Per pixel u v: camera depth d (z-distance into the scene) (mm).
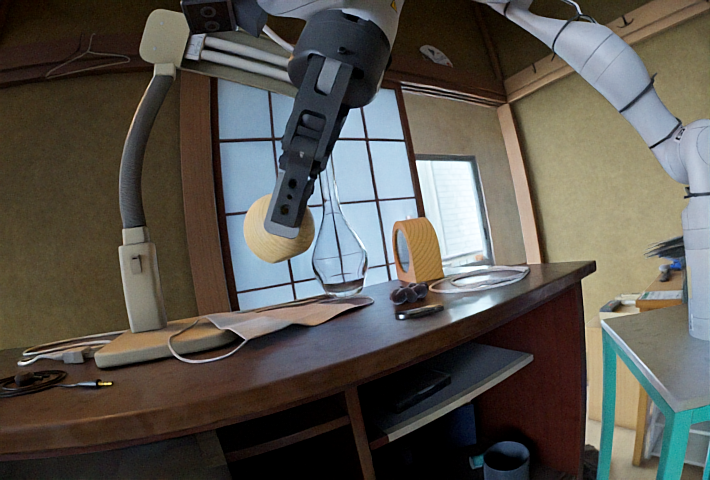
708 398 218
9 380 172
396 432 343
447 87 1580
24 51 623
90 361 251
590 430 1140
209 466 240
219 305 947
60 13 720
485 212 2991
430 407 387
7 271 623
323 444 458
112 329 792
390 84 1418
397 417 376
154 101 362
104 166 826
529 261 1880
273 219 177
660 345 364
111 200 833
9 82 615
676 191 1104
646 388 321
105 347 247
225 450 256
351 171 1287
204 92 983
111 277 812
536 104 1707
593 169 1471
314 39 197
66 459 192
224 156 1043
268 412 200
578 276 387
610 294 1454
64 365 234
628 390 1060
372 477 319
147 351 247
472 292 386
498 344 555
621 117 1283
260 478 383
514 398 526
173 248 926
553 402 450
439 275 565
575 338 415
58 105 740
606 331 521
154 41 360
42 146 711
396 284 594
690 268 352
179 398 166
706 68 866
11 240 639
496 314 294
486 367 477
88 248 782
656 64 1062
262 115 1125
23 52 621
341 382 211
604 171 1418
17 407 126
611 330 483
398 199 1367
